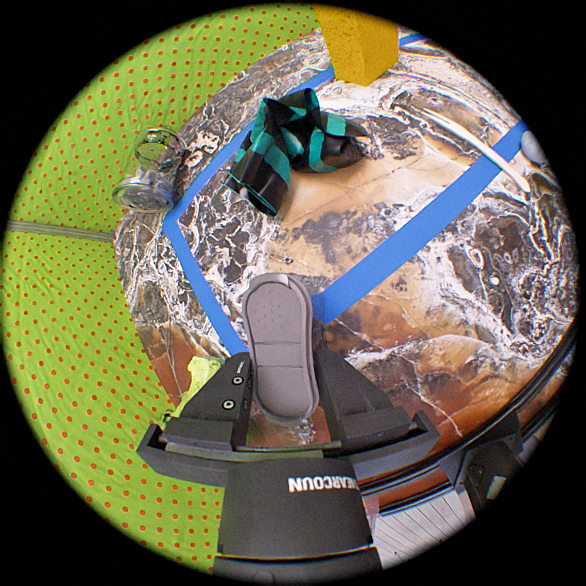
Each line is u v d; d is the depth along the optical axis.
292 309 0.131
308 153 0.188
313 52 0.211
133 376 0.314
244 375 0.121
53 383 0.154
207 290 0.293
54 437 0.102
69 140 0.153
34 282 0.184
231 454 0.067
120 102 0.179
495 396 0.146
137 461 0.201
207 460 0.061
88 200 0.304
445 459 0.146
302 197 0.236
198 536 0.151
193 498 0.217
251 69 0.264
